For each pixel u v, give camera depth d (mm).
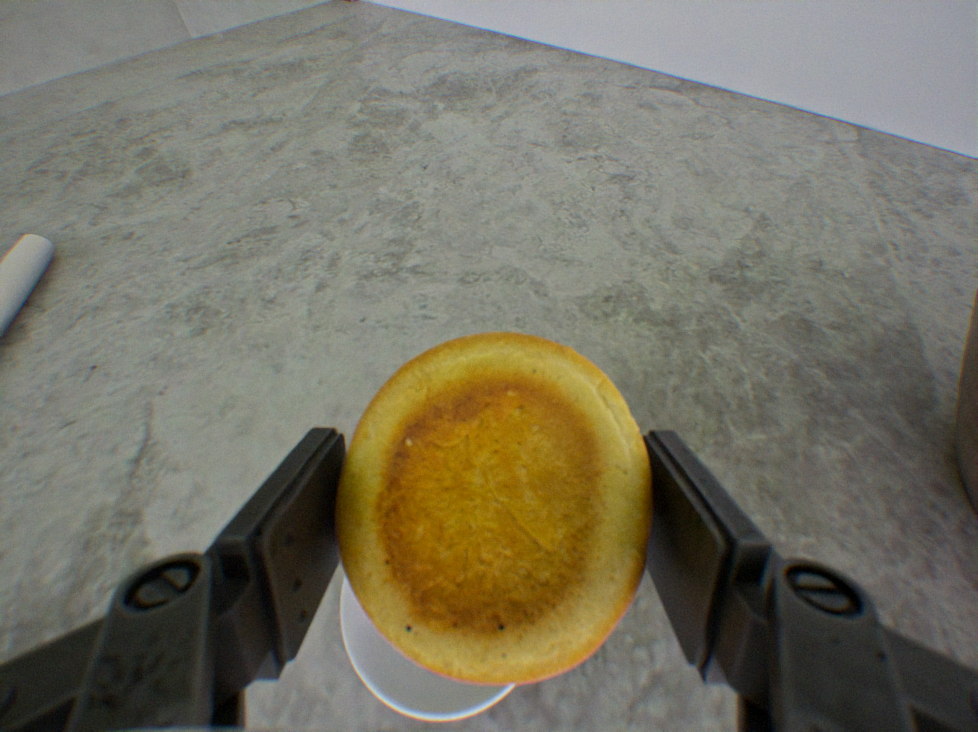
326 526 89
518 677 80
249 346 256
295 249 313
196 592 56
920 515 195
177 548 184
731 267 304
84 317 270
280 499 74
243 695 66
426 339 260
